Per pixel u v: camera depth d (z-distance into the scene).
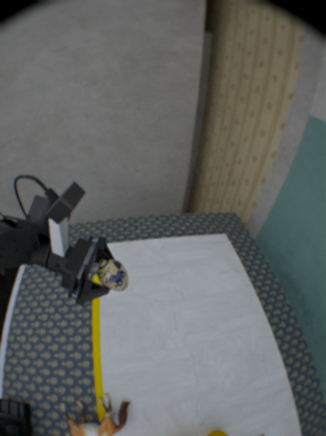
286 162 0.611
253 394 0.420
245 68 0.569
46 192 0.181
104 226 0.879
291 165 0.588
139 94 0.866
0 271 1.570
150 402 0.422
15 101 0.659
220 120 1.015
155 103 0.932
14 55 0.393
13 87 0.575
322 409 0.330
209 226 0.901
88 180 1.312
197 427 0.371
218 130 1.082
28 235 0.222
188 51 0.634
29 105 0.724
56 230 0.229
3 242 0.185
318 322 0.544
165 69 0.739
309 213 0.559
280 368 0.462
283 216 0.717
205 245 0.808
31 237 0.229
